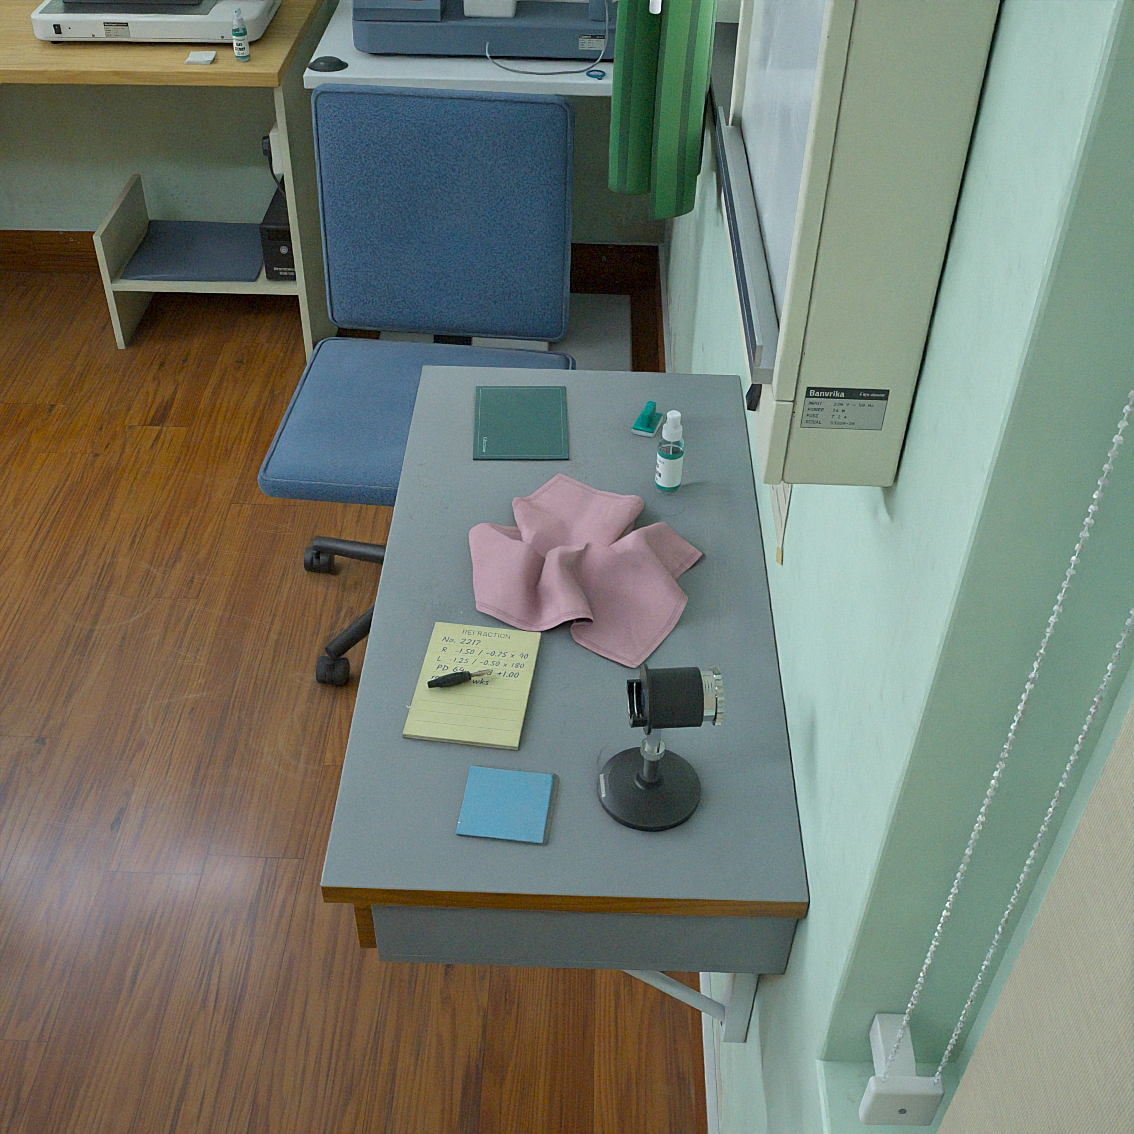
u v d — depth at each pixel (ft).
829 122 2.196
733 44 6.790
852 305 2.424
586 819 3.684
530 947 3.781
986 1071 2.669
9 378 9.995
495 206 7.143
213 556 8.479
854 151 2.228
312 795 7.030
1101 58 1.668
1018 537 2.185
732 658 4.175
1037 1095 2.376
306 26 8.964
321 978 6.202
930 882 2.822
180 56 8.384
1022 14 1.977
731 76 6.446
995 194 2.095
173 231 10.539
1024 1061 2.452
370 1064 5.879
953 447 2.300
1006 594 2.269
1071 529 2.171
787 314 2.443
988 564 2.225
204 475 9.122
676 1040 6.001
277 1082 5.802
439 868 3.548
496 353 7.567
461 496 4.771
